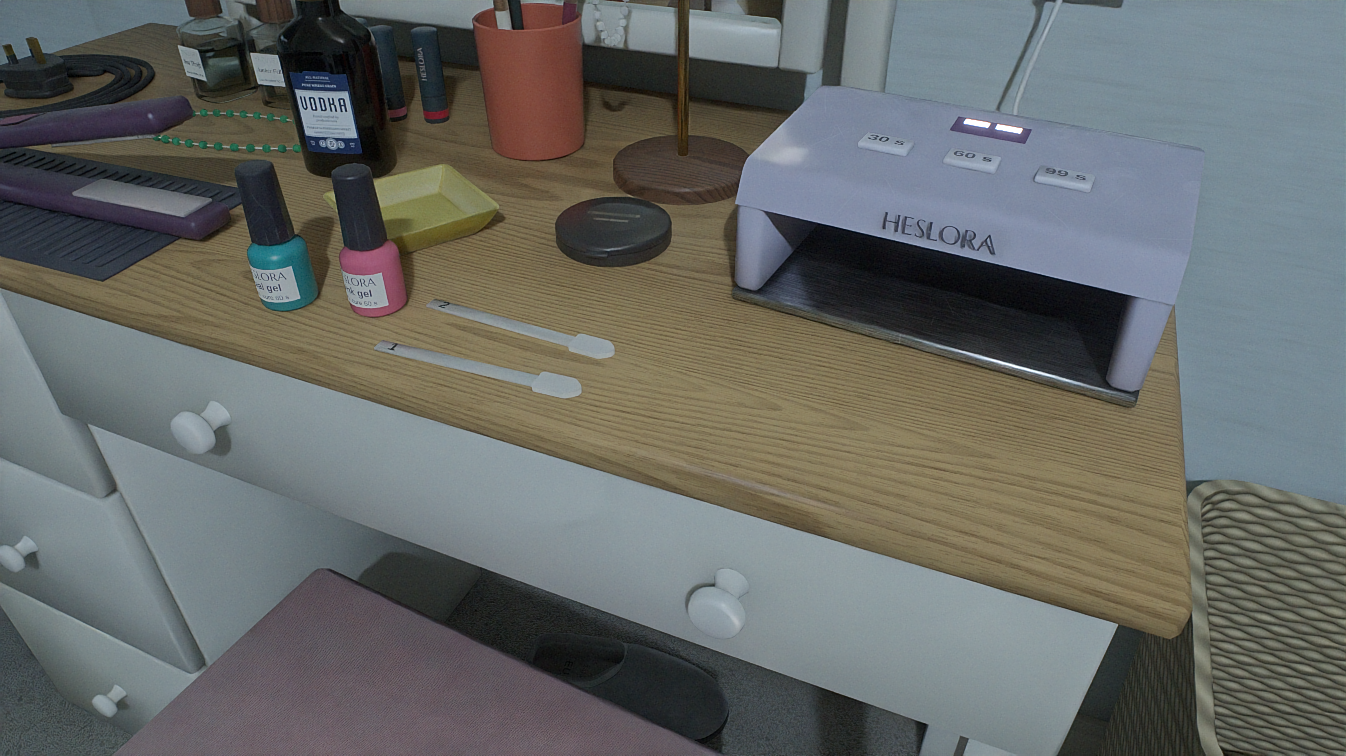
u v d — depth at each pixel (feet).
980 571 1.151
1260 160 2.126
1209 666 1.982
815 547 1.327
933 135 1.548
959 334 1.486
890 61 2.350
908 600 1.310
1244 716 2.832
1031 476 1.245
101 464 2.251
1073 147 1.499
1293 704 2.737
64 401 2.052
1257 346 2.368
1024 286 1.617
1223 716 2.865
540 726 2.000
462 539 1.691
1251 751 2.890
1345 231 2.133
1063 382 1.389
